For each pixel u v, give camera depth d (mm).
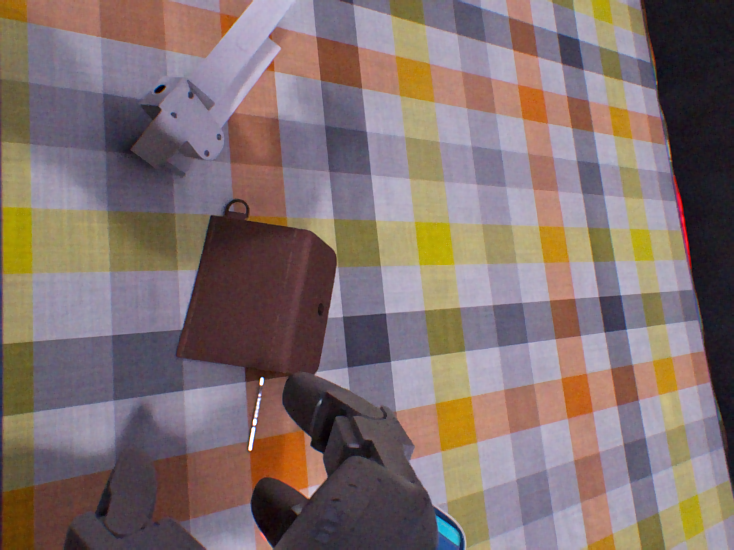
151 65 404
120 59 393
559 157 651
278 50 451
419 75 550
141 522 143
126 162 383
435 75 563
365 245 479
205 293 389
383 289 481
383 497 140
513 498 519
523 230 594
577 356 605
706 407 725
